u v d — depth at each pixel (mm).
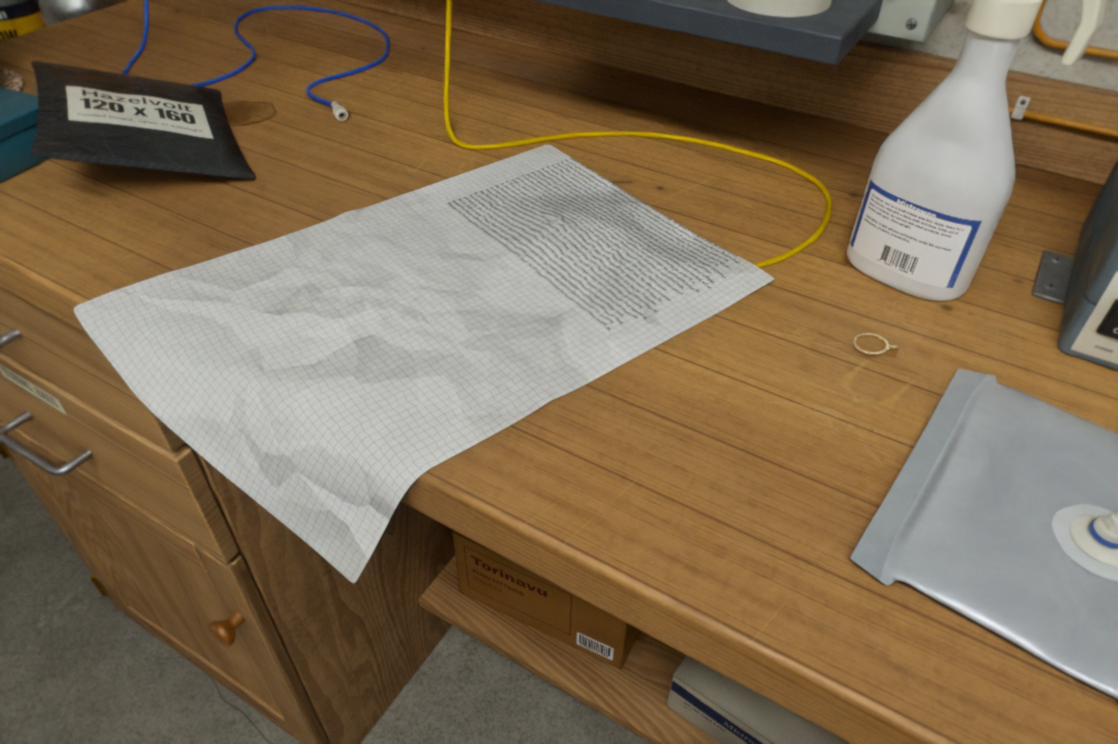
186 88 718
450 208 591
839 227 580
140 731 1168
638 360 468
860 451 417
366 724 1151
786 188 621
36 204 590
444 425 425
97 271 528
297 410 435
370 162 644
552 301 508
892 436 425
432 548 1128
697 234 571
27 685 1217
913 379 459
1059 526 376
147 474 715
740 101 741
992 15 411
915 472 399
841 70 681
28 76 763
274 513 465
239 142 667
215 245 553
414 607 1148
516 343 476
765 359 470
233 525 740
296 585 865
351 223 571
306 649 932
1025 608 337
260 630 842
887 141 488
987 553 356
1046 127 625
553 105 729
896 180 483
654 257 540
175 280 518
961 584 346
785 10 507
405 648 1172
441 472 403
